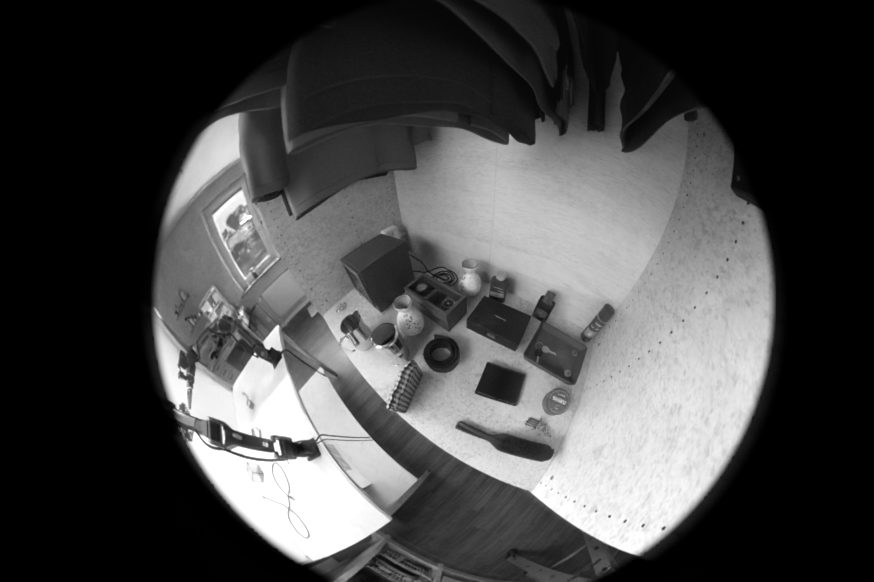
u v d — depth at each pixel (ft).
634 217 0.713
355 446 2.202
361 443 2.293
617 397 0.649
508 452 0.844
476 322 1.634
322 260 1.594
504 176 1.212
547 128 0.691
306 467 0.625
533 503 1.598
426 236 2.361
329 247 1.613
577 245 1.226
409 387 1.166
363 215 1.832
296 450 0.616
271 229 0.820
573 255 1.309
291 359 4.048
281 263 4.248
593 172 0.737
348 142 0.616
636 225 0.734
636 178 0.515
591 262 1.222
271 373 1.378
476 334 1.715
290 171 0.432
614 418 0.549
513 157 1.036
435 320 1.771
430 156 1.409
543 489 0.557
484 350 1.592
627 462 0.222
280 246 1.003
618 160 0.531
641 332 0.703
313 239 1.367
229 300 1.920
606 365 1.022
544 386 1.301
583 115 0.441
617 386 0.718
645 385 0.449
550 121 0.630
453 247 2.197
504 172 1.183
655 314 0.592
